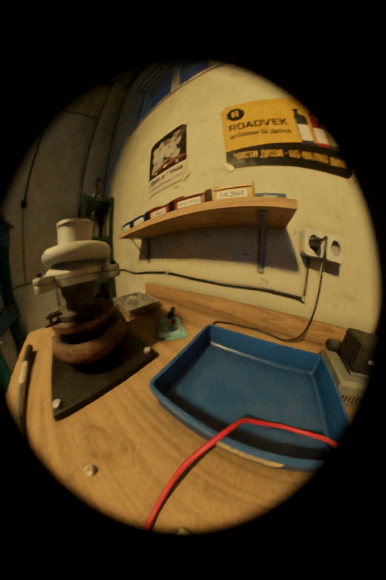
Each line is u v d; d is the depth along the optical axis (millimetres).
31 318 636
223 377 194
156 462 75
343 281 151
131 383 179
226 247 405
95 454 60
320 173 120
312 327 227
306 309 258
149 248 659
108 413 118
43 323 779
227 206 226
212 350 268
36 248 620
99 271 185
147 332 339
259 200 180
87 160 800
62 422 71
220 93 178
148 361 231
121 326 233
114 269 192
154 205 582
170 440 102
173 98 301
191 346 224
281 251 288
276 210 176
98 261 192
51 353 176
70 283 135
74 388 123
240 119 206
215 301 438
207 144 329
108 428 98
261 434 89
